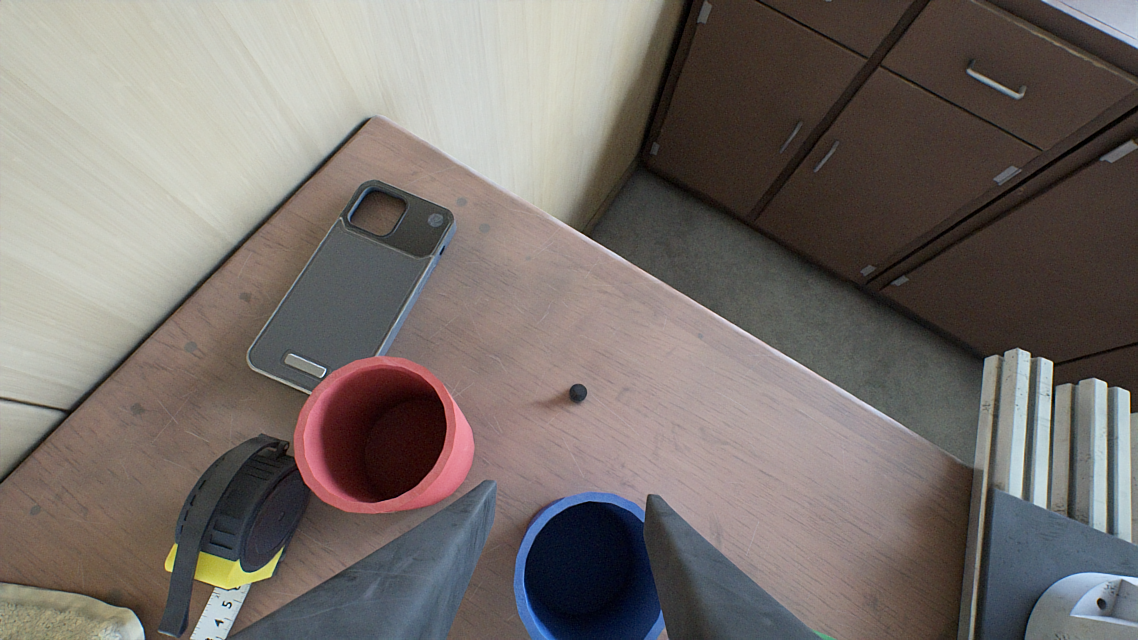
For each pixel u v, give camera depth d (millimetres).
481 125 610
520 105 674
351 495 256
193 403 335
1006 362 382
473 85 546
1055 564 321
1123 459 356
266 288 365
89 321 310
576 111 883
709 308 1564
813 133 1204
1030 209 1054
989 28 846
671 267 1597
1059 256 1103
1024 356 375
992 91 918
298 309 351
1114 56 805
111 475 316
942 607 341
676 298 396
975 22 849
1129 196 936
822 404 379
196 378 340
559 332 377
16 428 306
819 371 1532
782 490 355
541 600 311
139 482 317
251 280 366
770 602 85
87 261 289
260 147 350
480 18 492
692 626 82
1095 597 295
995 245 1164
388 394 313
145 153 285
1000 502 331
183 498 316
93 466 317
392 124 423
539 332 375
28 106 229
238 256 371
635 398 366
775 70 1106
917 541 353
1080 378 1348
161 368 340
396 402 336
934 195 1145
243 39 298
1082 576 314
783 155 1278
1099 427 363
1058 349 1309
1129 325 1147
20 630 281
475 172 416
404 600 76
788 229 1481
